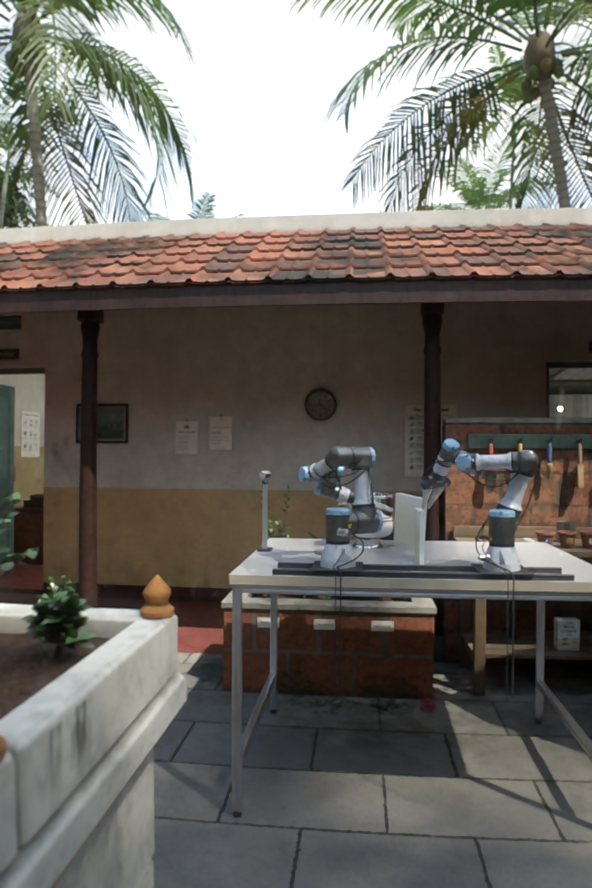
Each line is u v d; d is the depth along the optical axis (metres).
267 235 5.053
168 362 5.438
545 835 2.007
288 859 1.897
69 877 0.828
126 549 5.450
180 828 2.056
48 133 13.212
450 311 5.188
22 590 5.679
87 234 5.540
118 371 5.485
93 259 4.352
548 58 10.445
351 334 5.273
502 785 2.334
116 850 0.995
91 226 5.537
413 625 3.214
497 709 3.060
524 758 2.547
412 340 5.218
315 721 2.930
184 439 5.404
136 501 5.447
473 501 3.777
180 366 5.426
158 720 1.055
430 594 2.070
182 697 1.200
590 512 3.702
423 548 2.316
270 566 2.293
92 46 11.965
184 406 5.416
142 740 0.975
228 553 5.352
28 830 0.655
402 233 4.937
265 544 2.657
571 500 3.716
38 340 5.572
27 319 5.587
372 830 2.052
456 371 5.175
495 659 3.746
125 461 5.464
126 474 5.461
